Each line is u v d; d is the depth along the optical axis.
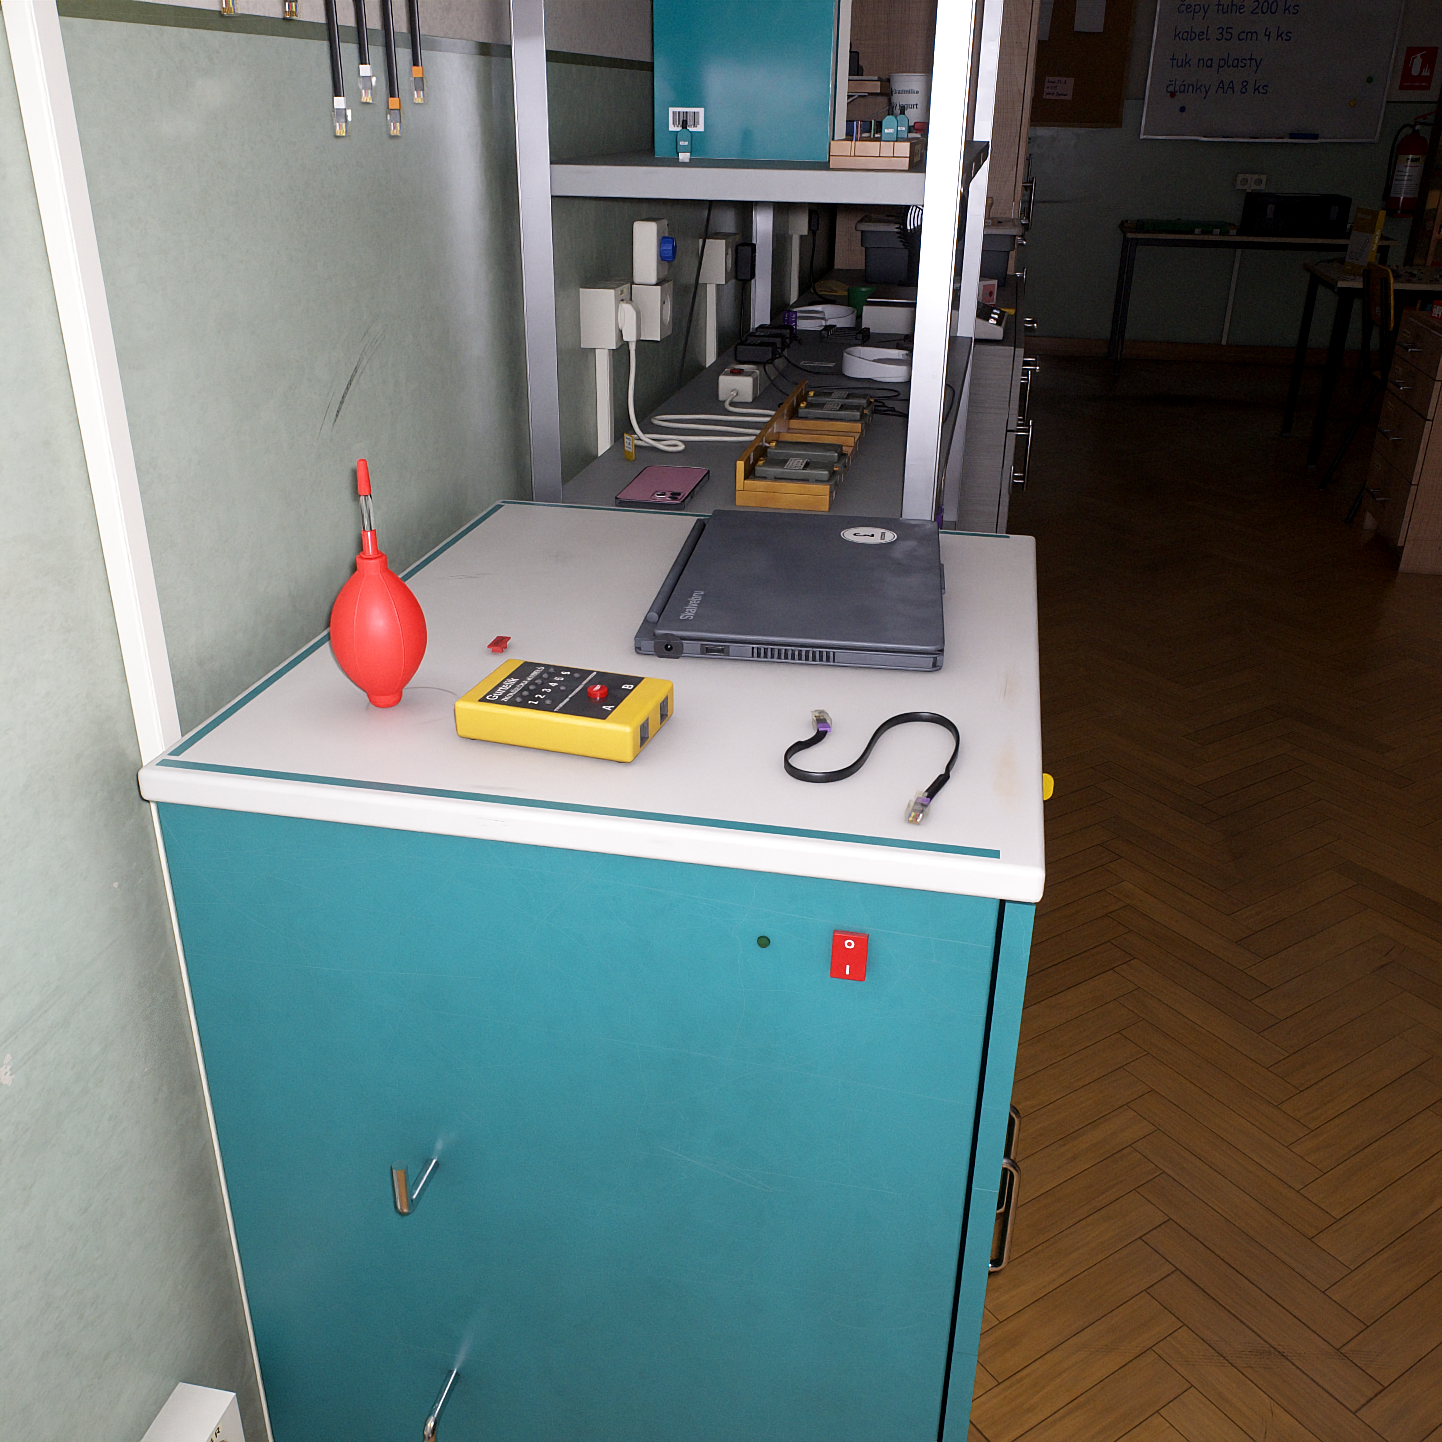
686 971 0.797
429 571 1.158
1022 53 3.657
